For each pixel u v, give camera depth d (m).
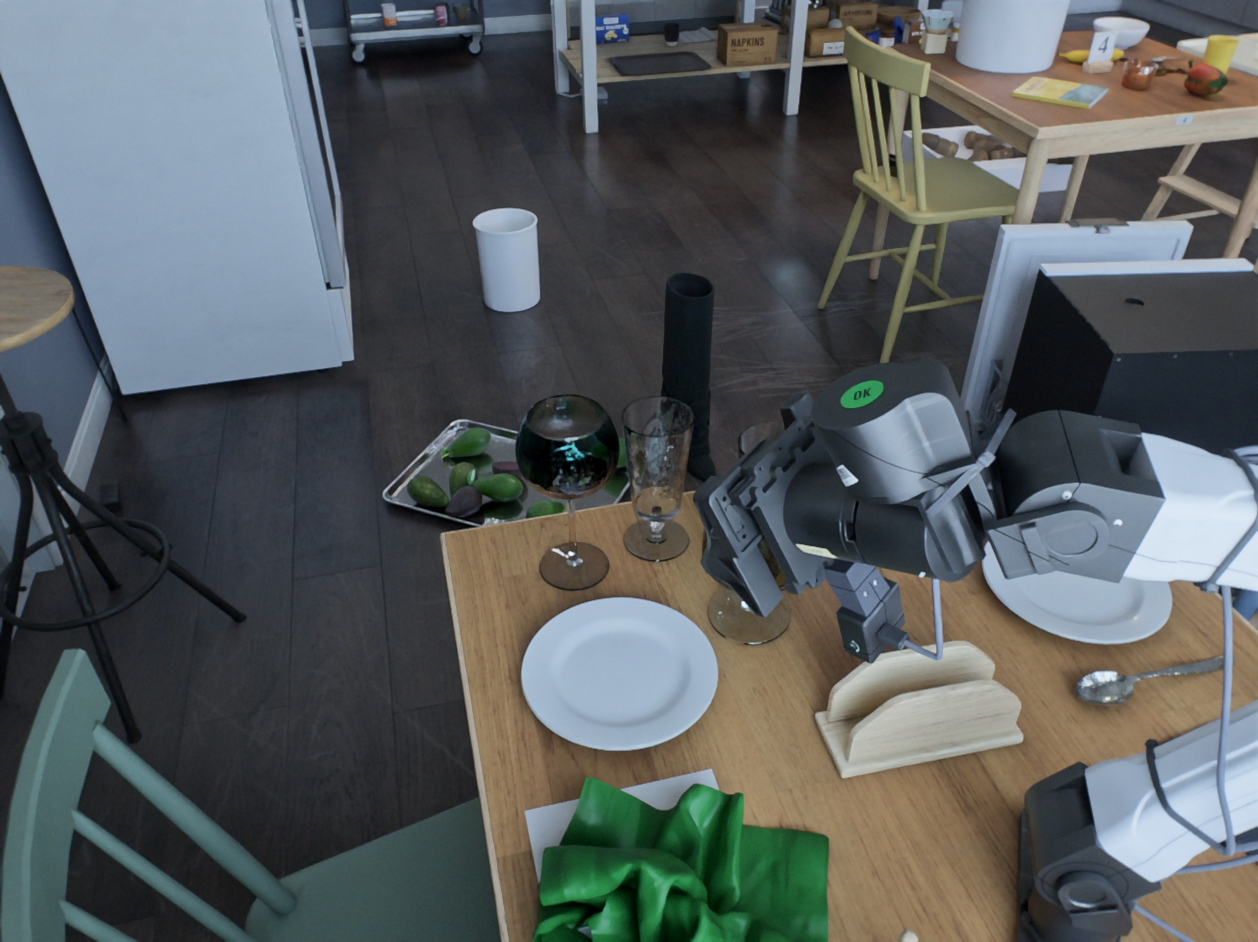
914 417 0.488
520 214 3.123
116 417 2.666
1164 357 1.792
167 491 2.400
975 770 0.865
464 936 1.039
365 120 4.739
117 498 2.332
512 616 1.021
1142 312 1.908
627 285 3.286
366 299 3.218
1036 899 0.724
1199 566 0.496
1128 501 0.474
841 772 0.855
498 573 1.074
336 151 4.383
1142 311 1.911
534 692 0.918
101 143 2.320
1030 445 0.512
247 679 1.917
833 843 0.809
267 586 2.128
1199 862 0.793
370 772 1.742
